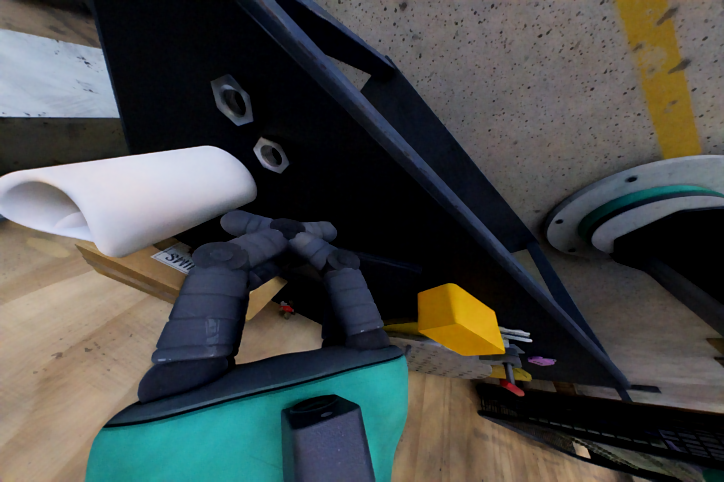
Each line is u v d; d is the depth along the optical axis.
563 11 0.442
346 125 0.146
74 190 0.113
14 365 0.312
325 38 0.254
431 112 0.542
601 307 1.135
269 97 0.145
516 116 0.598
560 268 0.997
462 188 0.682
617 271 0.923
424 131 0.581
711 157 0.531
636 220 0.626
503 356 0.348
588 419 0.679
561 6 0.438
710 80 0.461
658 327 1.138
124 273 0.284
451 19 0.491
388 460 0.061
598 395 2.237
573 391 1.417
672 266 0.612
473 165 0.617
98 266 0.293
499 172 0.730
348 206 0.206
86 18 0.666
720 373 1.320
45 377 0.323
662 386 1.674
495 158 0.699
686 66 0.455
